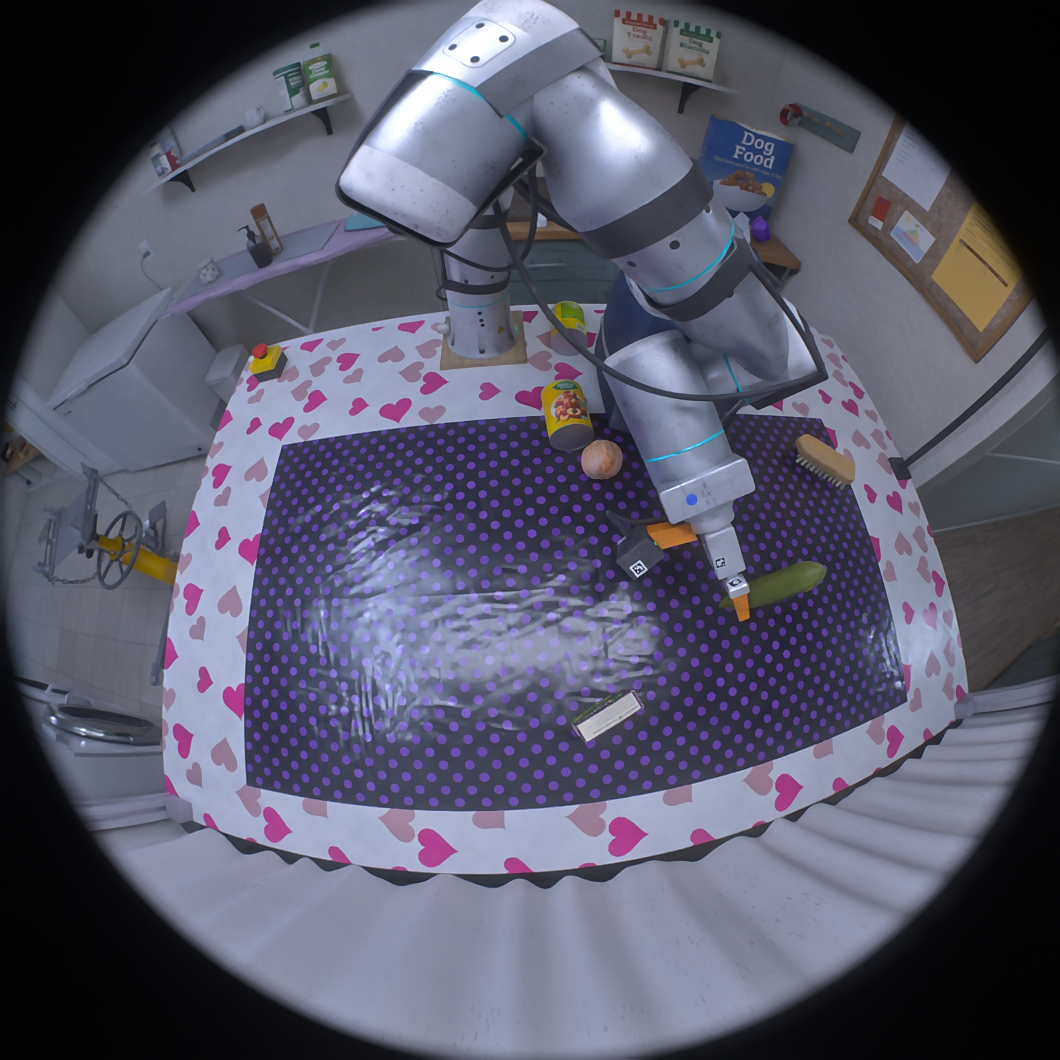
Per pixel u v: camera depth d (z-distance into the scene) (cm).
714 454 35.5
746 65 61.3
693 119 89.7
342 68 59.8
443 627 53.8
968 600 137.6
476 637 53.3
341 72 61.3
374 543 58.7
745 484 33.7
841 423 71.9
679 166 17.0
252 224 108.5
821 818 37.2
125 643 123.3
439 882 36.4
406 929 25.5
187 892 18.6
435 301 173.3
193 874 24.6
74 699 70.7
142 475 164.1
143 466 158.7
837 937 13.9
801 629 53.5
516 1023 12.8
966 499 103.1
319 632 52.6
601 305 84.2
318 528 59.6
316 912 24.9
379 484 63.0
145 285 108.8
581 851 41.0
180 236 96.7
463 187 17.3
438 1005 14.5
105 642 121.5
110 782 44.0
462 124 13.8
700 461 35.6
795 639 52.8
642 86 79.1
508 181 19.9
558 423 60.0
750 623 54.1
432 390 71.6
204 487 62.9
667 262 22.8
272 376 73.6
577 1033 11.8
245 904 21.8
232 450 66.5
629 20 48.3
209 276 94.9
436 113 12.9
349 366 75.1
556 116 14.8
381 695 49.4
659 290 26.4
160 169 59.1
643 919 27.4
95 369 89.4
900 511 62.9
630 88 80.5
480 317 65.4
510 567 57.6
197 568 55.9
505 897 35.1
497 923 29.5
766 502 62.7
